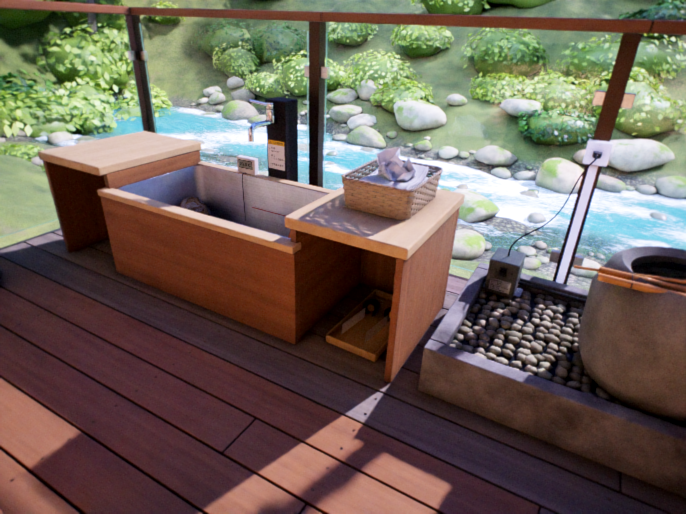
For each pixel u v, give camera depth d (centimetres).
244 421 120.6
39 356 140.5
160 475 105.4
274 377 136.0
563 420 112.8
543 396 113.0
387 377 135.1
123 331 153.3
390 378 134.7
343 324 148.7
